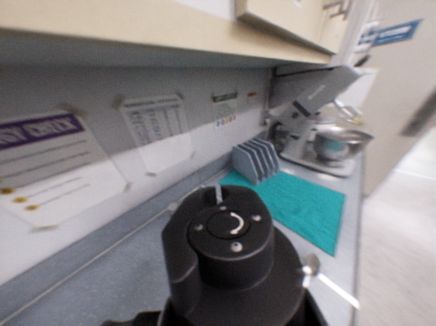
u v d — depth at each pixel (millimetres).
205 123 587
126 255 414
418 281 870
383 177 1091
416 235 1103
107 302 323
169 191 541
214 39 154
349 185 570
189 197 104
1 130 238
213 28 149
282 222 453
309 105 620
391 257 994
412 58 780
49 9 75
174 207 448
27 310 325
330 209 478
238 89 669
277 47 255
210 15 141
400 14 750
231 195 98
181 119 492
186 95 476
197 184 655
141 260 397
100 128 337
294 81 766
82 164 334
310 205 499
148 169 466
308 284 312
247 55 204
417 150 2174
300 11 238
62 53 200
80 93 292
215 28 150
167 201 552
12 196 272
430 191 1462
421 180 1612
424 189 1493
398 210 1310
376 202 1414
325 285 308
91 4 84
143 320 63
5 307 306
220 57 357
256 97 815
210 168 687
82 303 326
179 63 369
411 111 859
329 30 393
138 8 100
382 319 754
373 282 888
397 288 852
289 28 231
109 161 374
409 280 878
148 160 455
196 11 130
